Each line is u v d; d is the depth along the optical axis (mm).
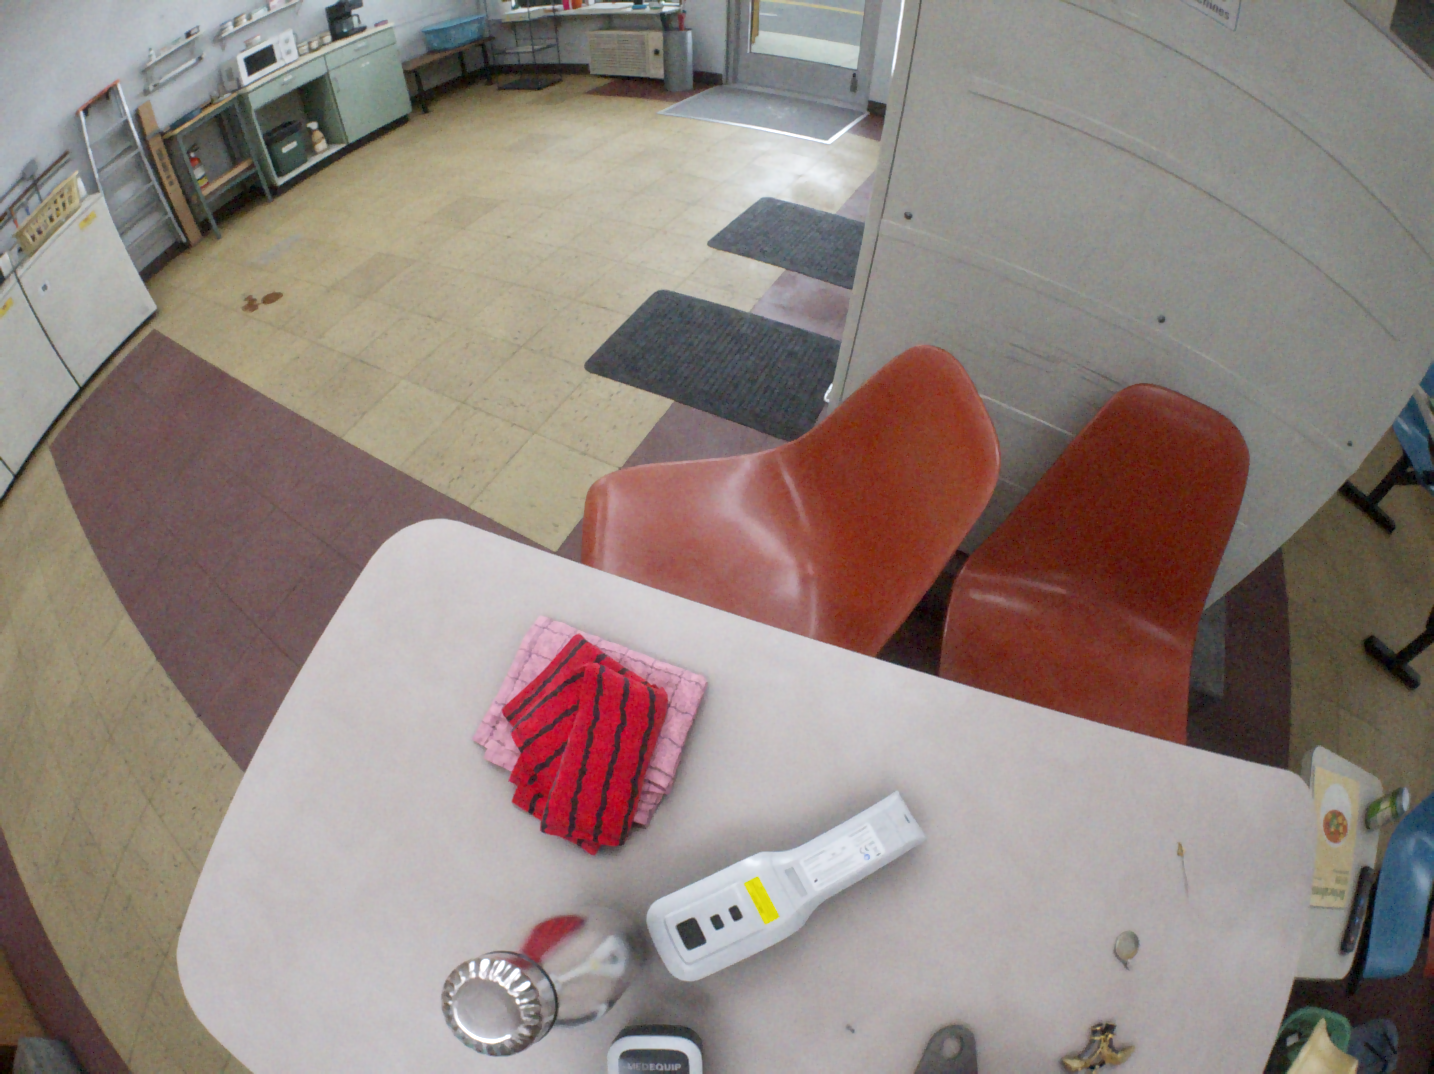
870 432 787
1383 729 1046
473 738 465
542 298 2046
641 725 438
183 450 1665
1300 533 1501
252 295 2231
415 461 1607
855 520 845
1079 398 801
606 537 918
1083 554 829
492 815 434
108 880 837
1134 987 331
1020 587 867
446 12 3536
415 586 550
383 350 1906
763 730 479
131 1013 618
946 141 619
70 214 1449
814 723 483
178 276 2512
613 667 474
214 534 1460
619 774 421
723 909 351
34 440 1702
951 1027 333
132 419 1789
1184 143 445
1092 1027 317
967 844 421
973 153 614
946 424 637
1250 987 294
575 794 414
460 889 398
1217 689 1025
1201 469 658
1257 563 794
